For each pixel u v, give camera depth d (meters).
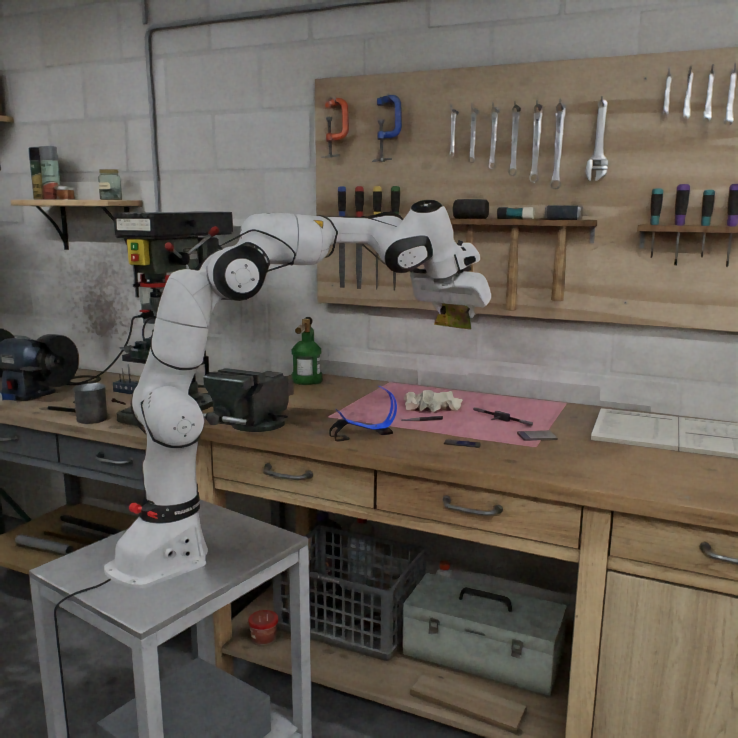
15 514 3.435
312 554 2.429
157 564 1.484
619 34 1.920
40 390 2.586
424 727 2.076
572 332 2.138
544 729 1.824
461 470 1.634
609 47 1.936
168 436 1.405
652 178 1.922
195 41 2.474
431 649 2.075
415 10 2.135
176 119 2.574
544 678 1.940
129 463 2.261
